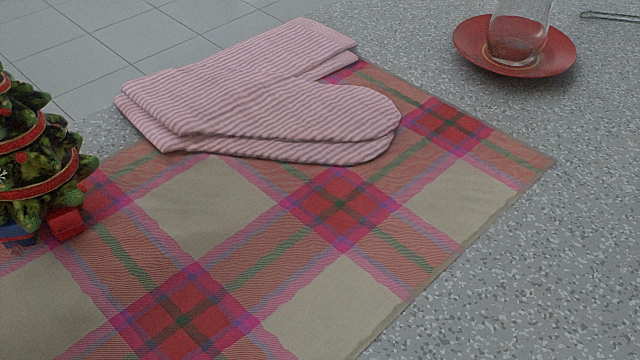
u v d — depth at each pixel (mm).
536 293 338
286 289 336
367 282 340
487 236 370
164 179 402
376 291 336
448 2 614
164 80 464
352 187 400
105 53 2201
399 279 343
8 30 2316
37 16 2406
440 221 378
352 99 463
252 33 2337
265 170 411
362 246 361
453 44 549
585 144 441
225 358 302
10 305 323
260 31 2350
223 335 312
